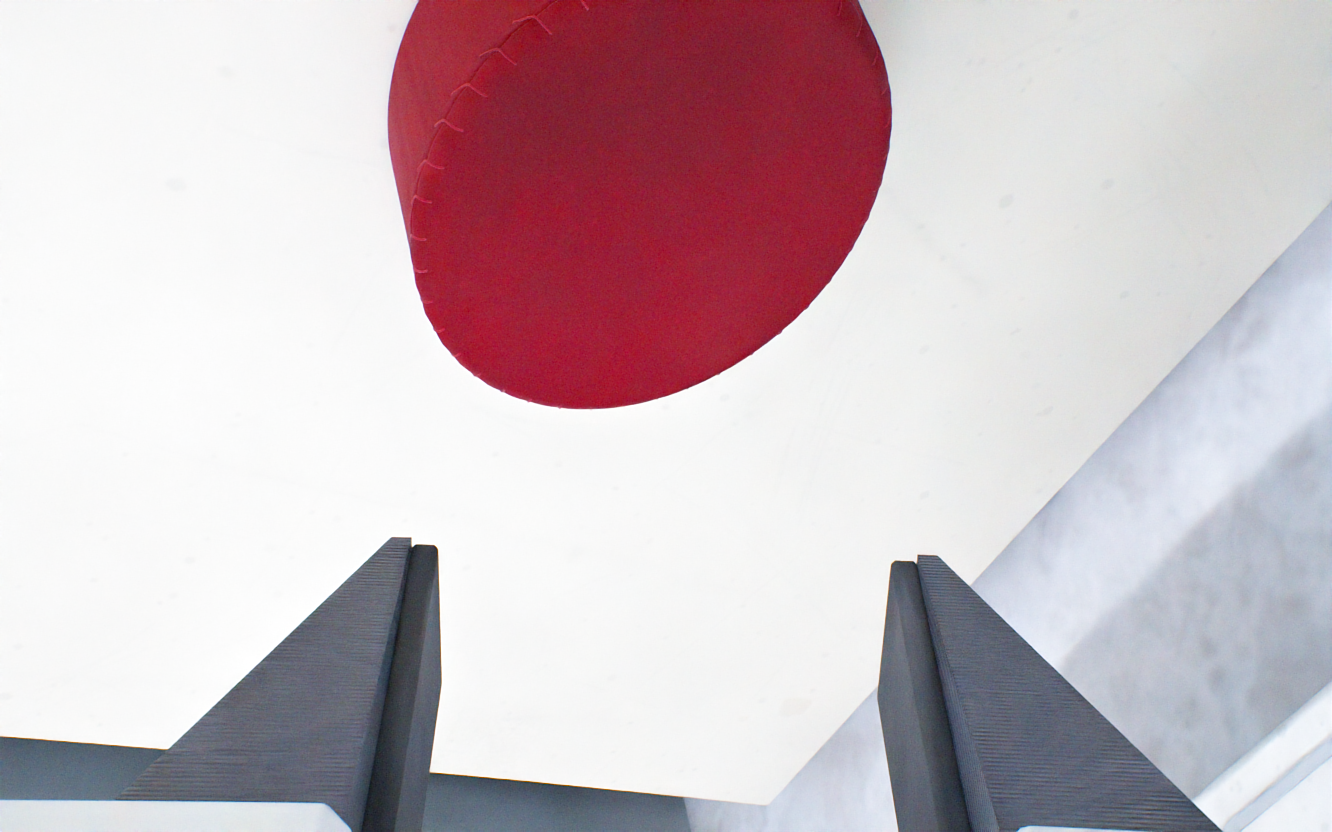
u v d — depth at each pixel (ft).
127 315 0.627
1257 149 0.768
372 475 0.730
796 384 0.780
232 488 0.708
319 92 0.585
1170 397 0.933
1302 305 0.878
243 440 0.691
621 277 0.603
